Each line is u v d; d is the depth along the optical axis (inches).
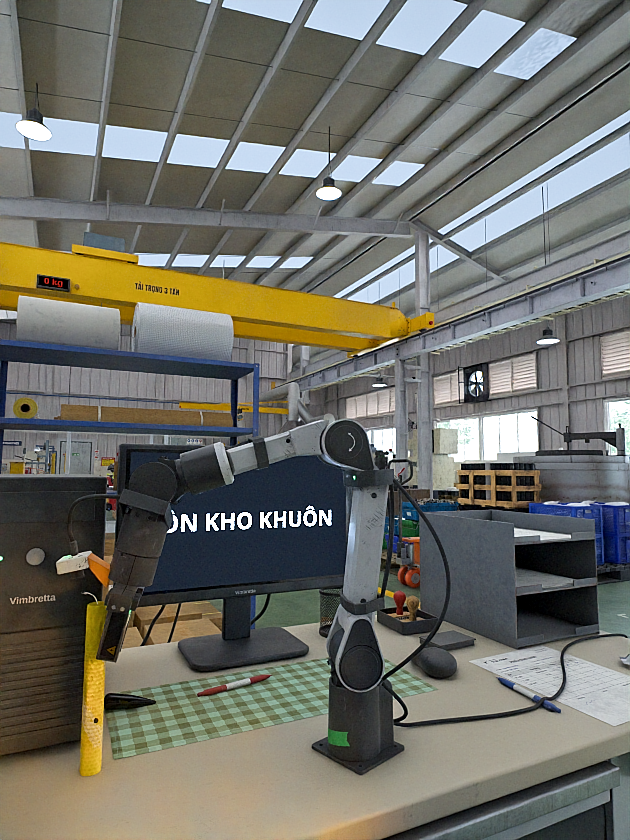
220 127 372.26
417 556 206.90
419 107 382.10
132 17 268.86
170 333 130.22
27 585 27.29
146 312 128.85
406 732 29.65
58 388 750.97
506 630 44.59
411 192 523.65
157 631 91.76
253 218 497.94
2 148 361.04
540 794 26.36
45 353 119.34
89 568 28.62
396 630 47.98
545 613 53.21
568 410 665.38
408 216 568.57
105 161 394.17
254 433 133.99
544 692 35.08
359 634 26.49
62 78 304.09
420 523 55.80
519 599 56.25
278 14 280.10
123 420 123.10
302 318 482.26
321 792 24.08
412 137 412.85
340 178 473.34
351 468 27.34
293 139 396.93
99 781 24.83
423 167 472.03
